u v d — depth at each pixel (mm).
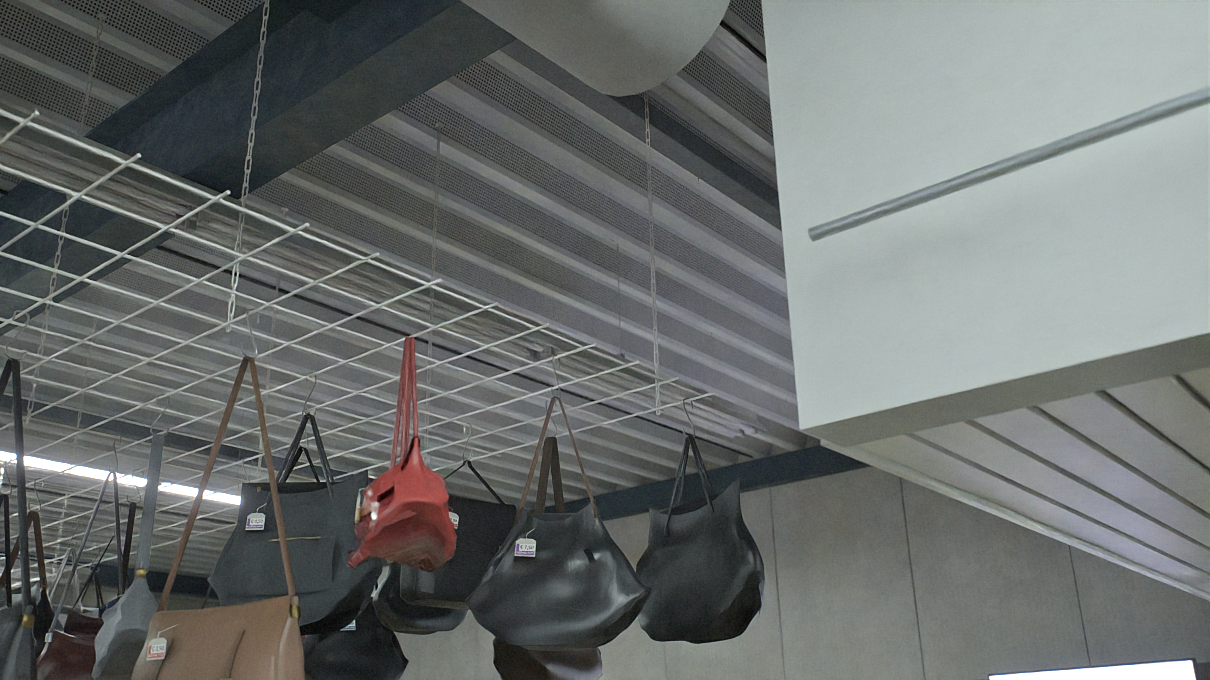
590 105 3547
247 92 3322
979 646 6668
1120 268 1458
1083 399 1633
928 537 7063
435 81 2839
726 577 2470
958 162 1658
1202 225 1406
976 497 2203
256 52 3357
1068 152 1462
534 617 2219
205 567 11309
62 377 6198
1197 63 1467
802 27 1930
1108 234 1481
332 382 6247
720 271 5180
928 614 6925
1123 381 1530
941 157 1679
